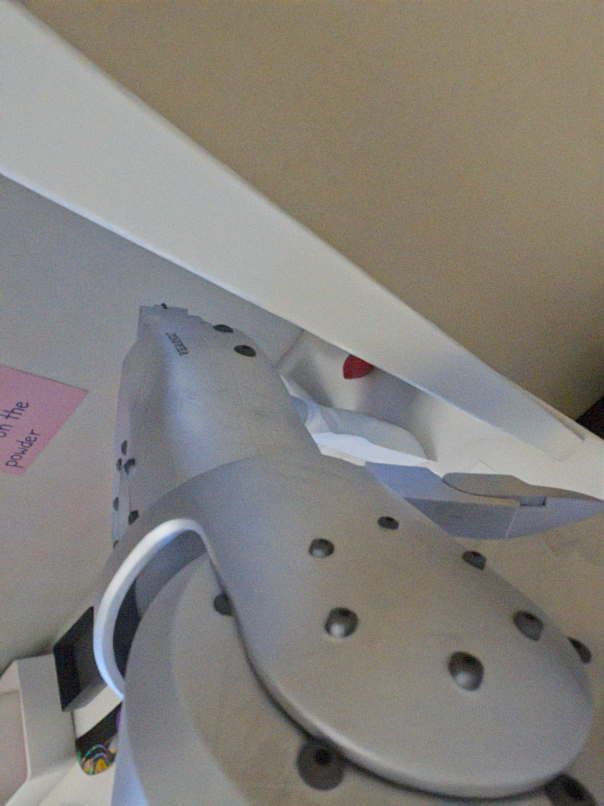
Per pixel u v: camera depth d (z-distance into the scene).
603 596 0.062
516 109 0.386
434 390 0.140
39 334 0.306
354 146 0.339
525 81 0.372
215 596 0.052
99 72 0.055
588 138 0.448
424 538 0.059
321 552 0.052
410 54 0.315
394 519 0.060
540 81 0.379
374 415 0.348
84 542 0.467
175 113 0.272
